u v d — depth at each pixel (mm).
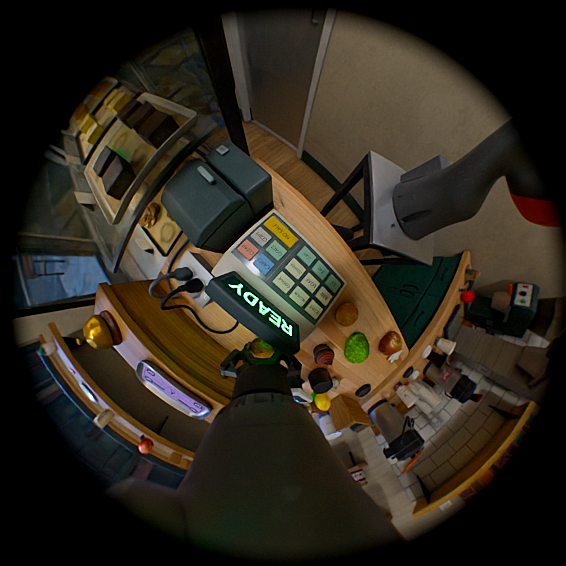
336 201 565
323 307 260
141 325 146
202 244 164
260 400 69
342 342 340
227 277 177
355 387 400
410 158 366
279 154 953
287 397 78
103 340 83
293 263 236
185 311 273
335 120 451
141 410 362
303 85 315
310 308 245
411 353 447
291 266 235
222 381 212
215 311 282
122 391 339
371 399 450
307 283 243
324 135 607
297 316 245
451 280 451
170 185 116
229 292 155
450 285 437
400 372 437
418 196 202
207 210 134
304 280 242
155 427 351
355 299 318
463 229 362
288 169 1002
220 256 261
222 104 74
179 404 149
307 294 250
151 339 149
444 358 375
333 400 387
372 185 268
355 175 347
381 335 358
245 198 160
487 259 289
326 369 337
